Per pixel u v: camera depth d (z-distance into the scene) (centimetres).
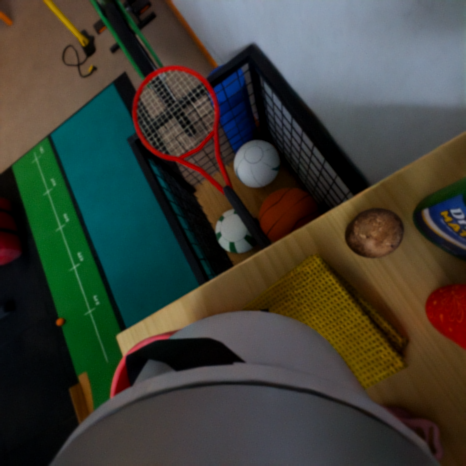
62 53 178.5
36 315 148.5
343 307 22.1
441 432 20.1
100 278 138.6
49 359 140.9
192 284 122.1
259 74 69.6
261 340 6.4
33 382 141.8
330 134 56.9
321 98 51.4
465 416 19.8
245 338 6.5
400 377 21.4
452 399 20.2
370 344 21.1
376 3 28.1
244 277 26.6
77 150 158.4
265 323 7.4
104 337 132.2
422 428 19.5
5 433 142.1
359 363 21.1
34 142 172.9
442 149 23.0
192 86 141.1
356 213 24.3
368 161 48.7
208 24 99.4
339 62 39.7
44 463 131.8
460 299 17.0
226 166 117.6
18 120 181.6
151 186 67.5
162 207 65.5
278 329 7.1
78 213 150.9
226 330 7.1
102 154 151.7
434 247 22.1
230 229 91.6
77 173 155.4
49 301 147.2
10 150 179.2
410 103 31.7
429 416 20.4
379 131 40.4
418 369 21.1
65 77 173.7
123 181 144.0
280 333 6.9
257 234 54.0
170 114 69.8
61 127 165.8
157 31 155.1
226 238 93.0
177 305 28.3
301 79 54.6
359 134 46.2
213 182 60.3
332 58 40.8
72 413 131.4
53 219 155.6
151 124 70.7
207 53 131.5
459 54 23.4
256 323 7.4
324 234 24.9
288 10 44.3
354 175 52.8
